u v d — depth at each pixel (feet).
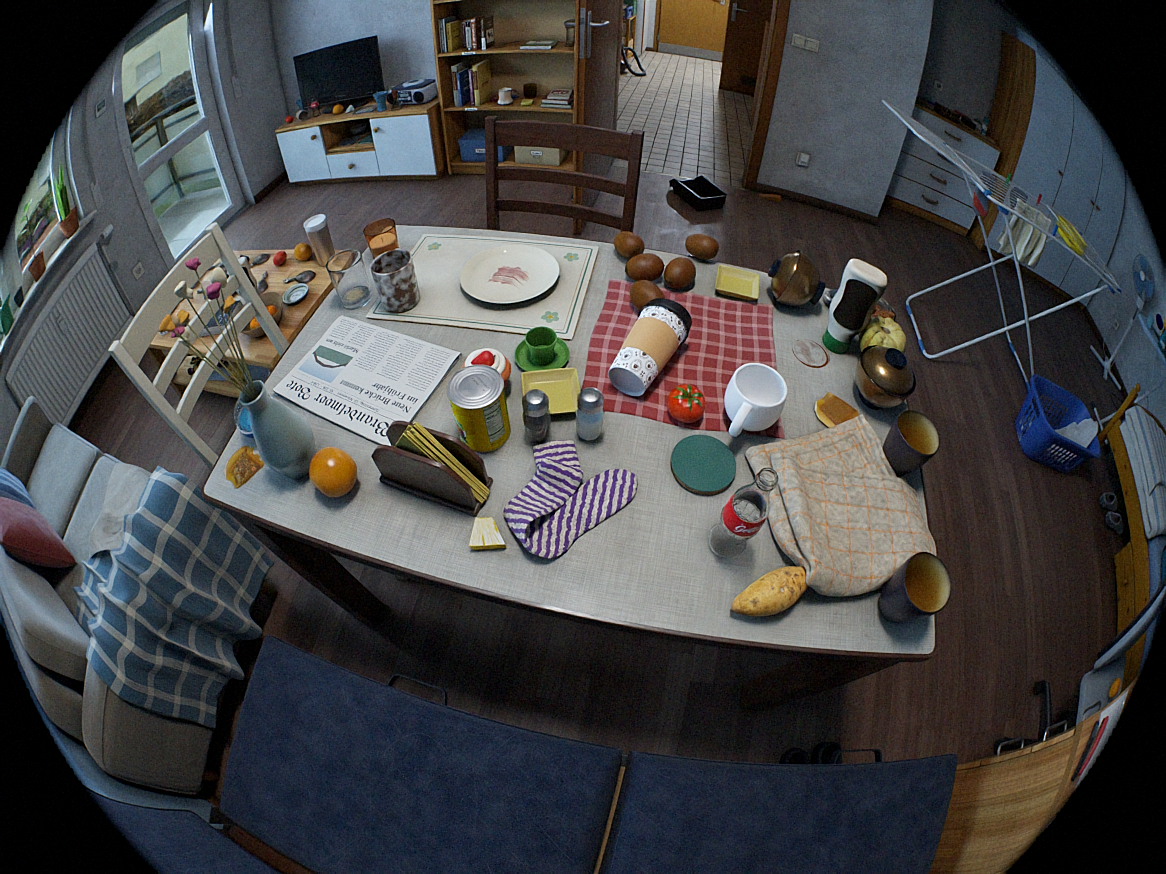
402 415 2.439
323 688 2.530
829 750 3.429
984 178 4.272
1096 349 7.244
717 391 2.591
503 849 2.055
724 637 1.866
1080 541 4.423
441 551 2.063
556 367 2.655
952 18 5.232
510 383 2.597
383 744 2.378
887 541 1.972
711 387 2.605
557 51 6.589
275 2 6.002
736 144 10.413
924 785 2.079
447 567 2.022
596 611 1.932
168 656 2.477
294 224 8.198
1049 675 3.417
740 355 2.749
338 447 2.352
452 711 2.601
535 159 8.555
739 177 9.219
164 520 2.583
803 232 8.052
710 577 2.015
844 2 5.017
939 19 5.520
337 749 2.311
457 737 2.455
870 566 1.907
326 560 3.183
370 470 2.281
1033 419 5.412
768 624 1.890
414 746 2.397
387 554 2.042
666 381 2.621
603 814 2.242
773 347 2.797
